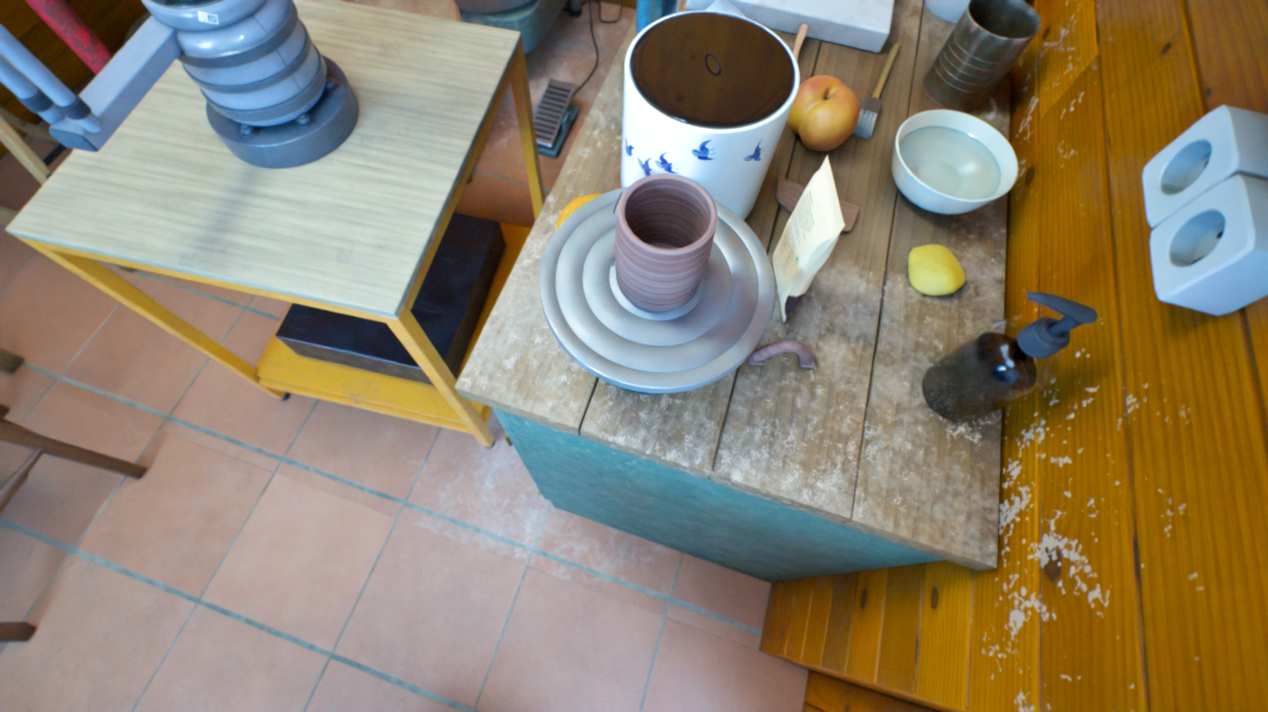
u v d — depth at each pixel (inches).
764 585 48.85
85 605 46.80
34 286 59.68
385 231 30.42
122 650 45.47
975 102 29.60
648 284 17.49
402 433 53.84
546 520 50.72
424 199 31.43
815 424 22.36
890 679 25.36
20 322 57.83
